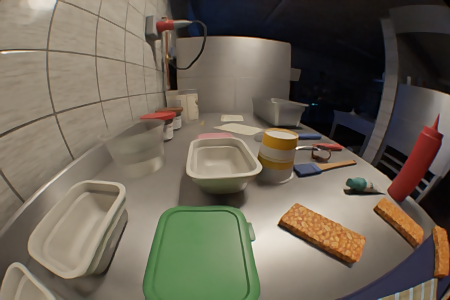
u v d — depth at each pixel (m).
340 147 0.337
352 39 1.477
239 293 0.070
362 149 1.138
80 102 0.217
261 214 0.172
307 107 3.627
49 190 0.123
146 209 0.177
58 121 0.167
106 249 0.088
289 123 0.535
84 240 0.105
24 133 0.095
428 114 0.310
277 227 0.149
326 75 3.504
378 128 0.883
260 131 0.501
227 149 0.291
